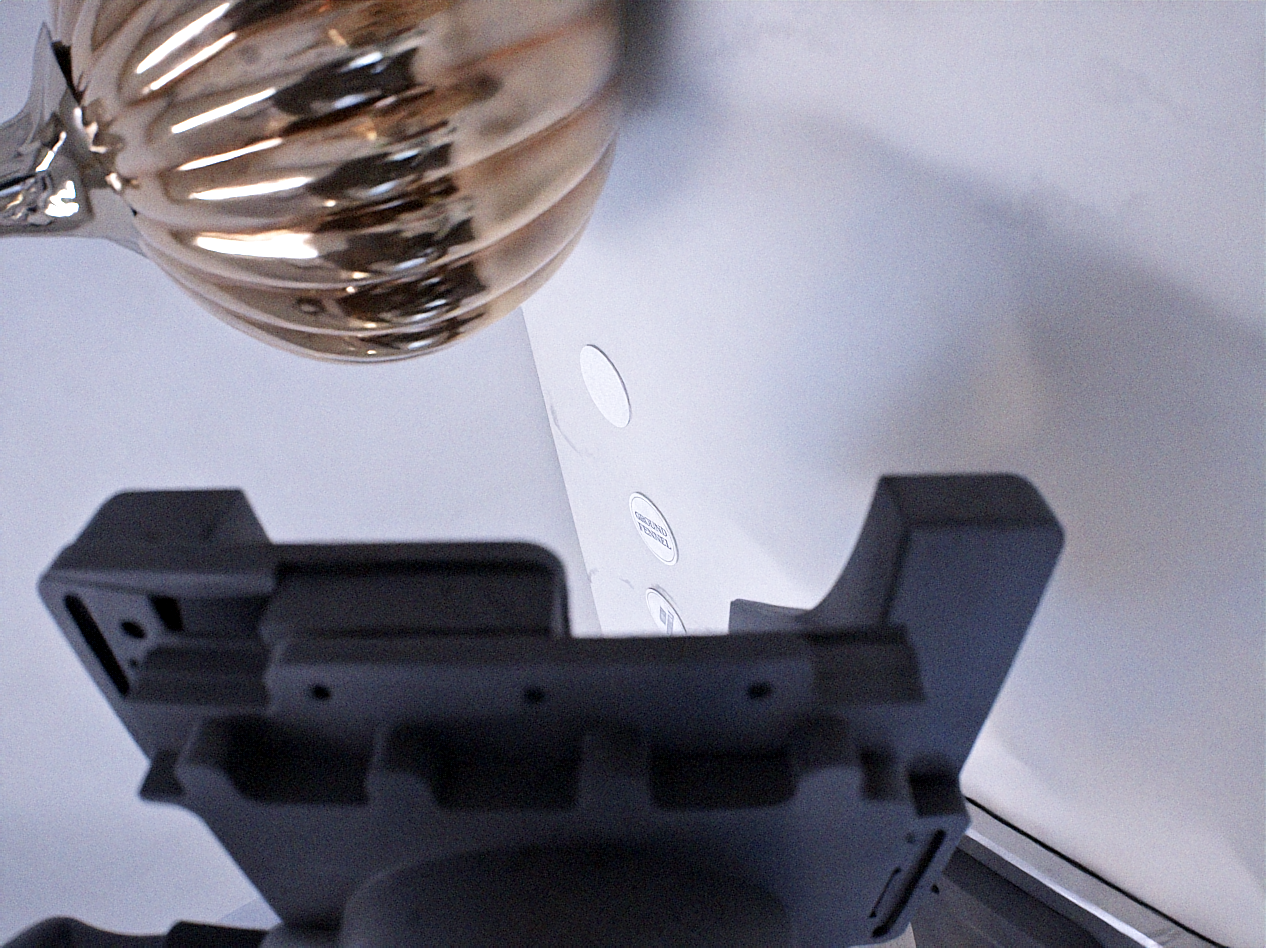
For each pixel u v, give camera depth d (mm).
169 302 247
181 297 248
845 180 141
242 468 295
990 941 189
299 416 299
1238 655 111
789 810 72
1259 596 103
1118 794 150
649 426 272
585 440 337
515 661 67
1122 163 94
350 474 326
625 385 273
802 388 185
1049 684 156
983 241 121
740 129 158
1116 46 86
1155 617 124
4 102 185
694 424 243
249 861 79
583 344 288
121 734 322
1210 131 81
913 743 75
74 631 81
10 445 236
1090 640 140
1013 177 110
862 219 142
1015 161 108
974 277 126
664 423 261
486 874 73
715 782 73
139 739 94
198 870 394
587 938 68
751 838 75
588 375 295
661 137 183
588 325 275
